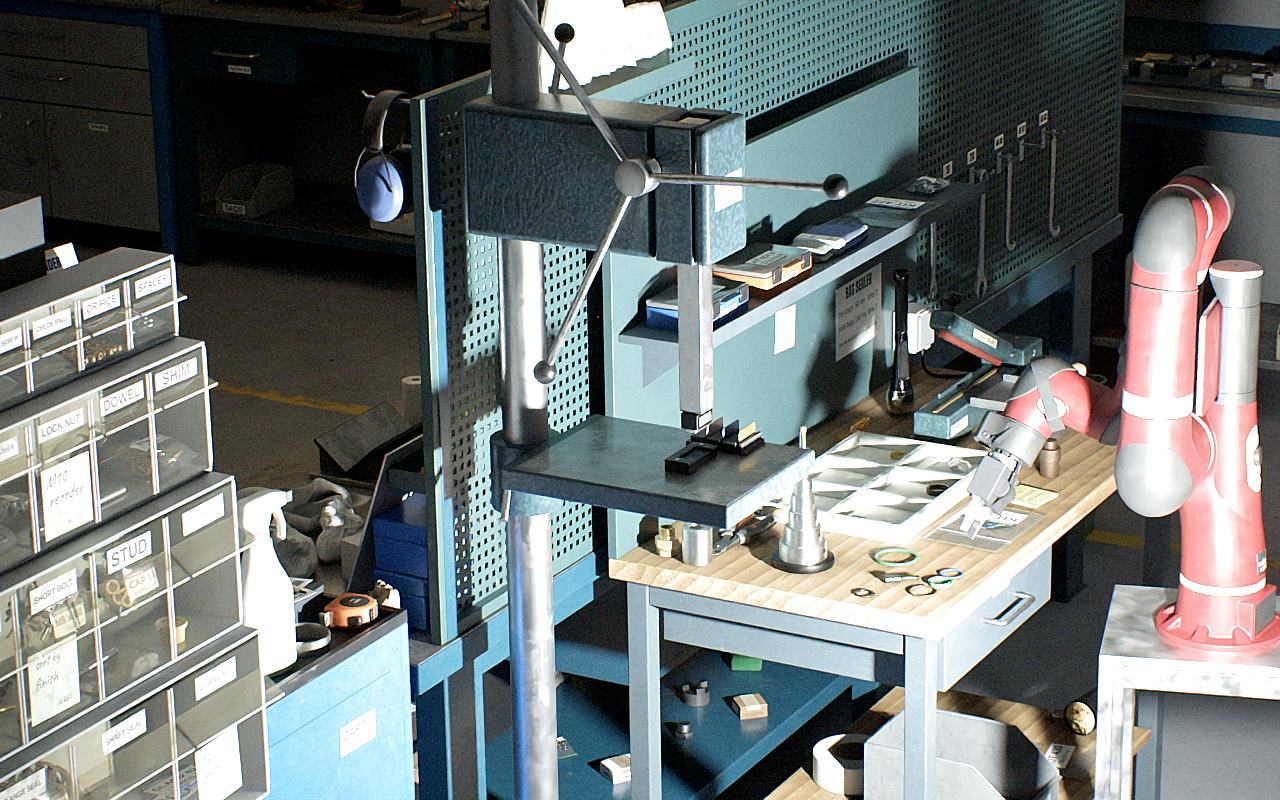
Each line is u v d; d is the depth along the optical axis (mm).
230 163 10490
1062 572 7217
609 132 4277
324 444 5452
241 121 10512
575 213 4389
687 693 6044
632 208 4339
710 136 4256
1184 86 8377
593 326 4996
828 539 5131
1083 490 5339
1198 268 4604
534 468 4473
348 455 5472
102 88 10153
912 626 4810
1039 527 5169
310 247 10383
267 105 10463
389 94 4515
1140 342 4632
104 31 10082
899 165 5847
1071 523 5260
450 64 9438
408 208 4587
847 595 4891
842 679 6190
